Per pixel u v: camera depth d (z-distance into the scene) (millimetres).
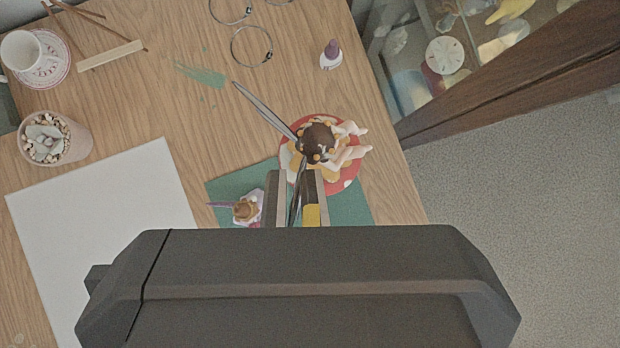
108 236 543
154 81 543
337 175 212
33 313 544
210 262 102
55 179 545
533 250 1281
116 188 543
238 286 96
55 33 539
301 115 538
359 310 93
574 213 1279
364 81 537
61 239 544
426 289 97
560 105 1283
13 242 545
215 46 542
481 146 1287
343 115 537
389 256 105
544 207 1282
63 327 543
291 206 151
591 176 1279
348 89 537
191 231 113
